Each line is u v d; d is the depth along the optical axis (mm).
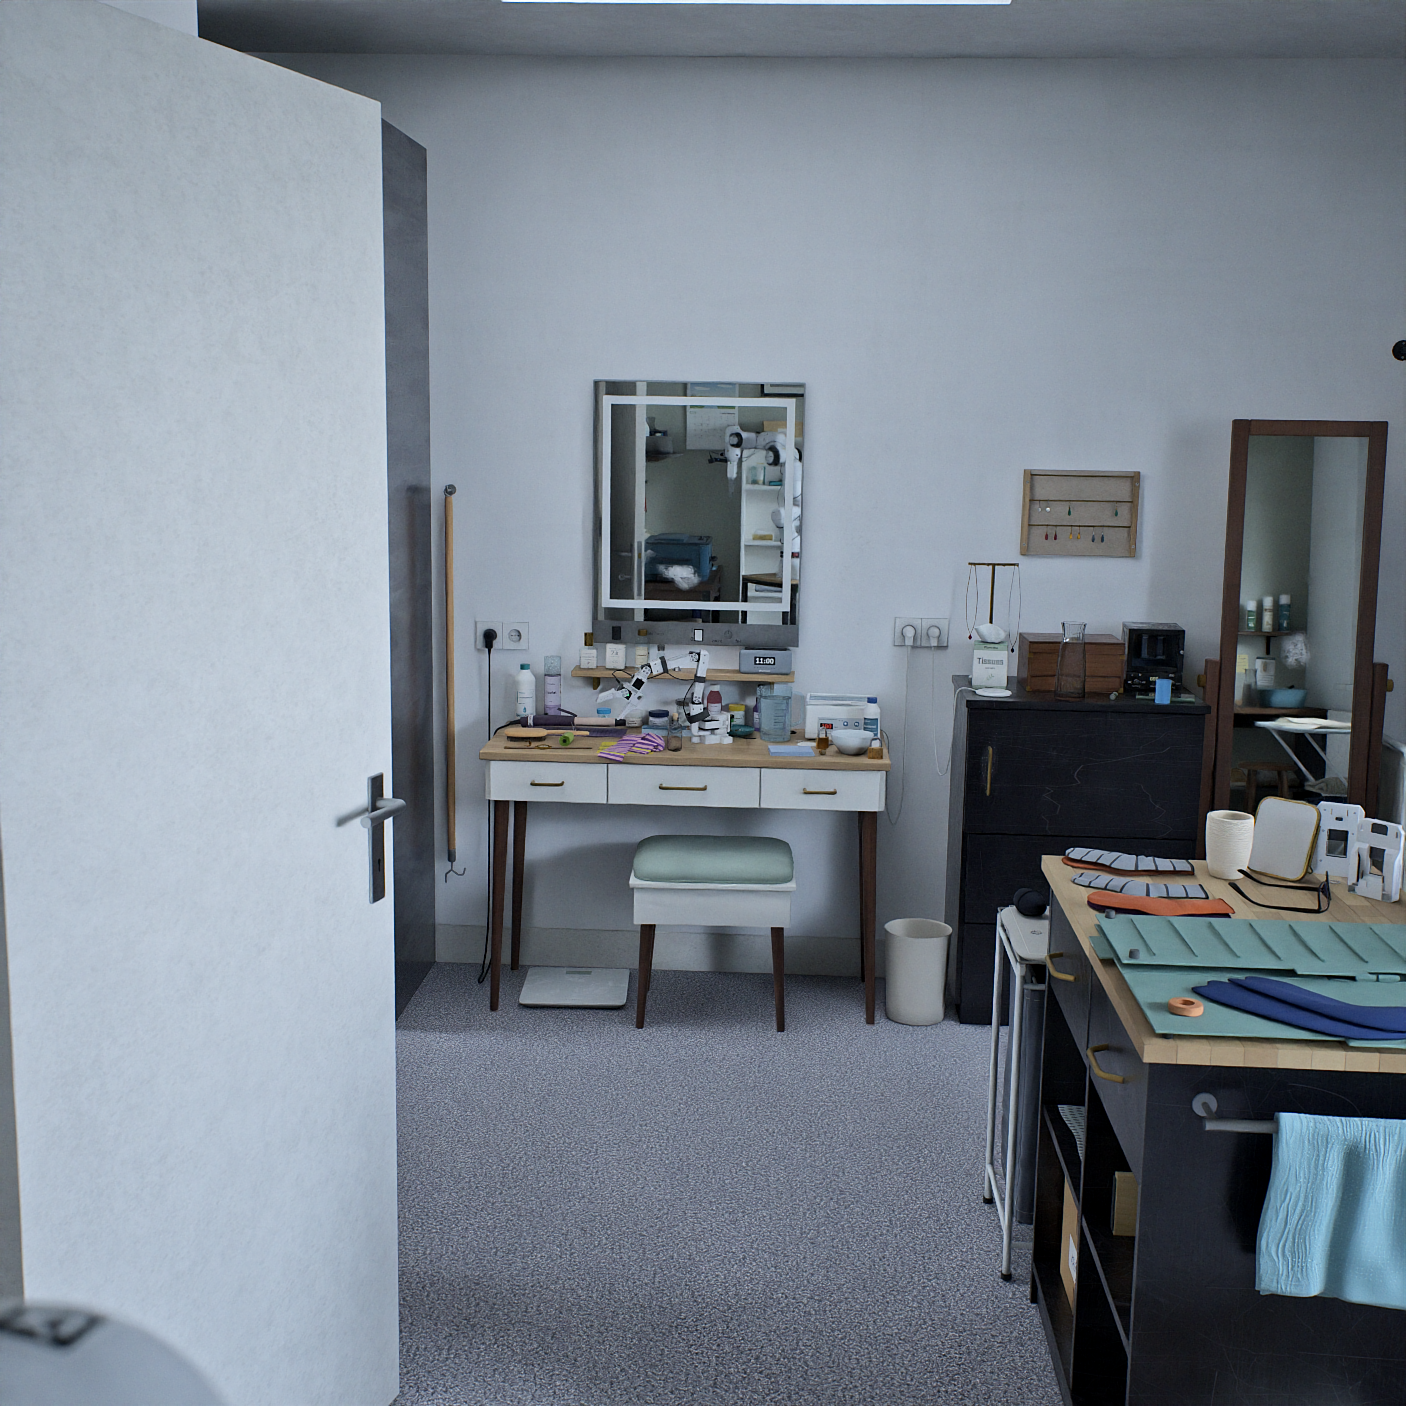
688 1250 3389
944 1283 3281
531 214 4724
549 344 4782
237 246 2197
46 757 1915
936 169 4644
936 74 4602
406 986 4715
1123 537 4771
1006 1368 2996
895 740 4919
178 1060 2198
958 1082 4257
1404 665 4800
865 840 4552
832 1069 4325
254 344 2248
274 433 2308
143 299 2023
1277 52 4474
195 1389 262
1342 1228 2163
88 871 1999
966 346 4719
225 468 2205
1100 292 4674
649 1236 3443
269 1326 2460
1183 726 4435
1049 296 4684
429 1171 3716
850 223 4680
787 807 4507
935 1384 2943
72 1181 2013
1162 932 2560
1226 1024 2225
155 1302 2189
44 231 1855
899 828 4962
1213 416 4714
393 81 4685
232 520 2227
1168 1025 2217
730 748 4605
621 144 4679
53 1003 1957
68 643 1937
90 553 1963
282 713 2375
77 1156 2018
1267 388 4693
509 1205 3566
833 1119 4022
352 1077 2640
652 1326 3110
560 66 4653
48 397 1878
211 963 2253
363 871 2627
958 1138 3931
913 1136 3937
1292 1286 2174
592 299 4754
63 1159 1994
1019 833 4508
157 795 2115
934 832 4958
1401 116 4555
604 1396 2890
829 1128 3972
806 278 4712
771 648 4830
